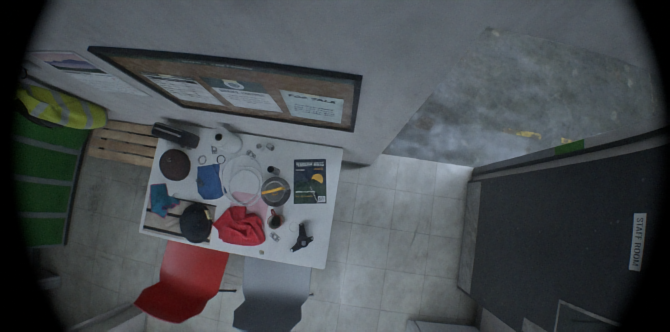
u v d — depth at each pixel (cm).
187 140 163.5
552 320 117.2
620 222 92.2
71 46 76.6
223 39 64.3
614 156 100.1
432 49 55.7
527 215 153.8
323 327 226.6
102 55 79.4
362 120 112.7
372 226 239.5
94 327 177.3
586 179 114.2
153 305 162.8
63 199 230.9
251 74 81.7
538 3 37.8
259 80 85.4
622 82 258.8
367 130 127.1
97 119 159.8
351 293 230.9
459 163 247.3
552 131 251.1
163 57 74.5
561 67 261.5
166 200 169.6
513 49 264.7
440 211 240.8
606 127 251.1
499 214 184.4
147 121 196.6
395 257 235.2
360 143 158.2
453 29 48.3
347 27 53.0
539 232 140.8
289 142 177.6
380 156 249.1
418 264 234.0
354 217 240.9
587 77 259.7
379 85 77.0
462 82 259.5
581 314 100.5
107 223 241.7
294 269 191.3
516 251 158.1
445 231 238.1
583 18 38.1
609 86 258.1
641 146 90.8
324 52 63.8
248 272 190.0
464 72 261.1
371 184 245.2
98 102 155.3
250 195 172.0
